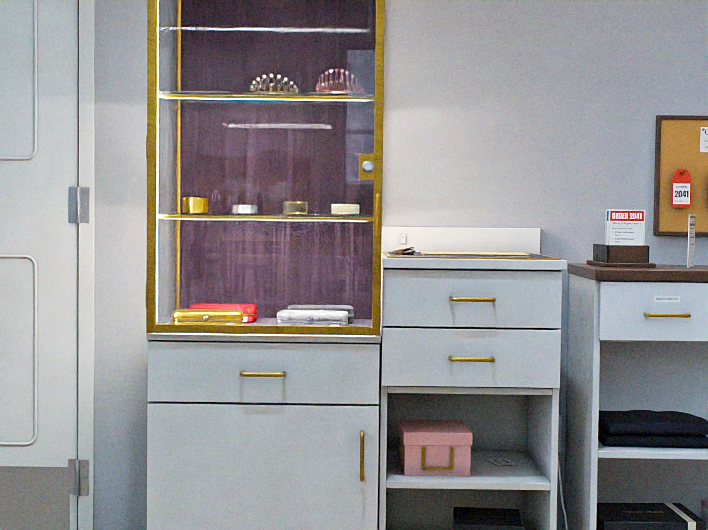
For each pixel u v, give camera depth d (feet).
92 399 11.106
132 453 11.166
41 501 11.183
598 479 11.084
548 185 11.021
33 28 10.983
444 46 10.969
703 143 10.932
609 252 10.250
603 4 10.940
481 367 9.571
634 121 10.987
